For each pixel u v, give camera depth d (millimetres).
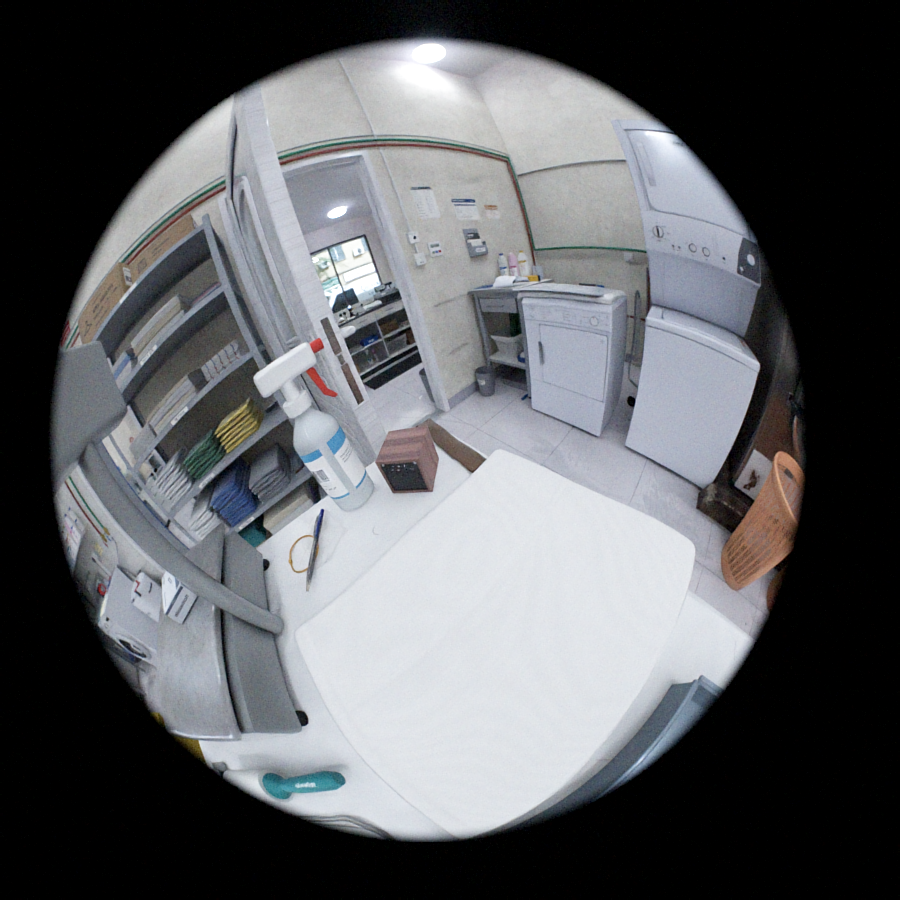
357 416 630
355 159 840
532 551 196
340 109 463
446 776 54
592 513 197
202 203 424
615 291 895
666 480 879
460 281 1677
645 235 488
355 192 2398
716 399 484
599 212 1117
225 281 595
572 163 893
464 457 372
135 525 77
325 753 82
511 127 917
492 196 1445
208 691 63
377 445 700
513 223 1691
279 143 467
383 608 194
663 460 913
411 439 339
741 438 423
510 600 169
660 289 678
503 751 65
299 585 273
